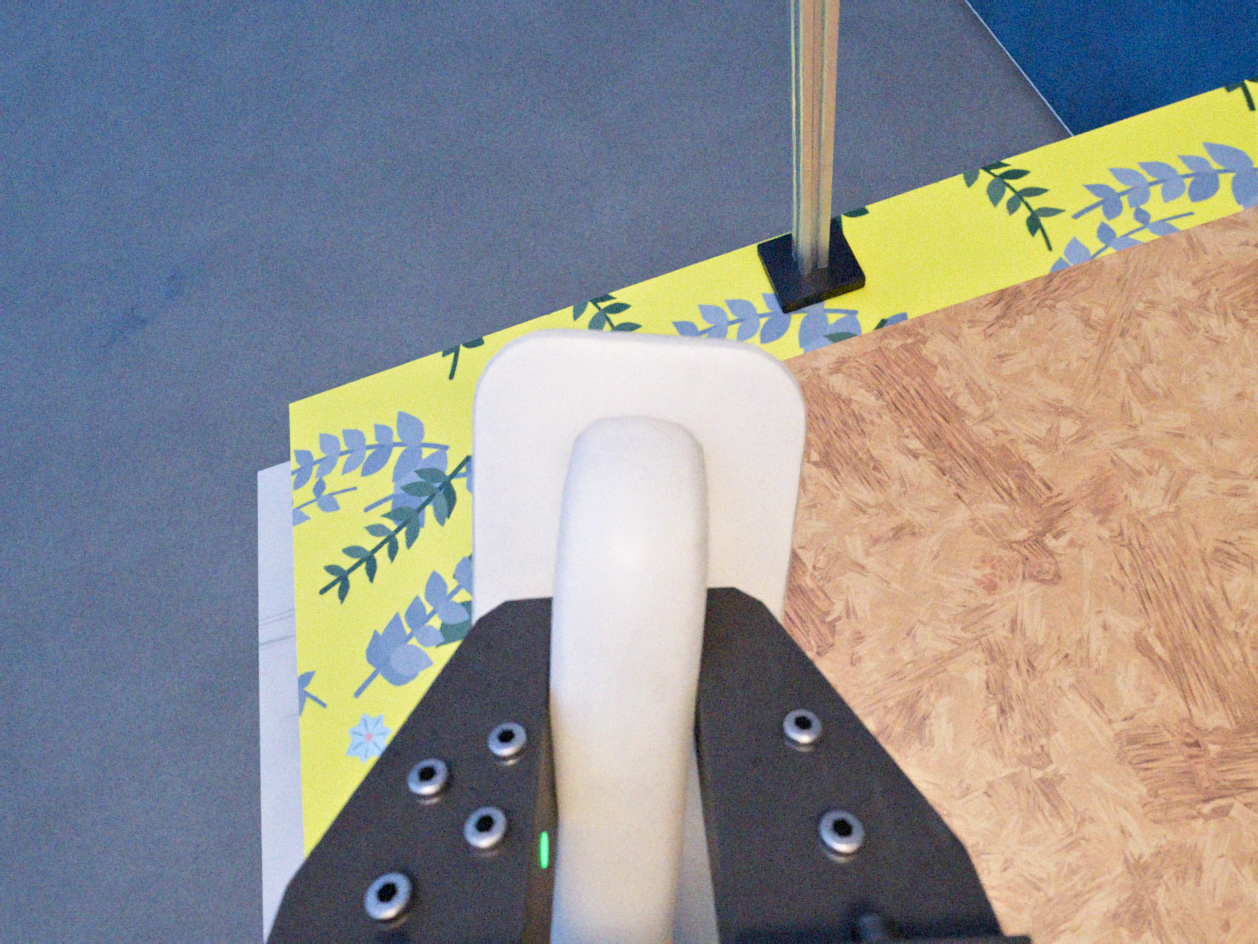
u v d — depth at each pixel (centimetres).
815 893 9.4
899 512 43.2
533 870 10.1
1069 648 38.2
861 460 45.0
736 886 9.5
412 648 46.4
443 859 10.0
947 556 41.5
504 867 9.9
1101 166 50.5
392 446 53.3
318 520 52.0
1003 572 40.5
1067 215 49.5
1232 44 103.2
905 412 45.7
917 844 9.9
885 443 45.1
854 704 39.4
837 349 48.6
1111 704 36.8
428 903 9.5
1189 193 48.2
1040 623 39.1
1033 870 34.6
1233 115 50.0
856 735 11.5
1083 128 141.6
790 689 12.3
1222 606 37.5
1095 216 49.0
